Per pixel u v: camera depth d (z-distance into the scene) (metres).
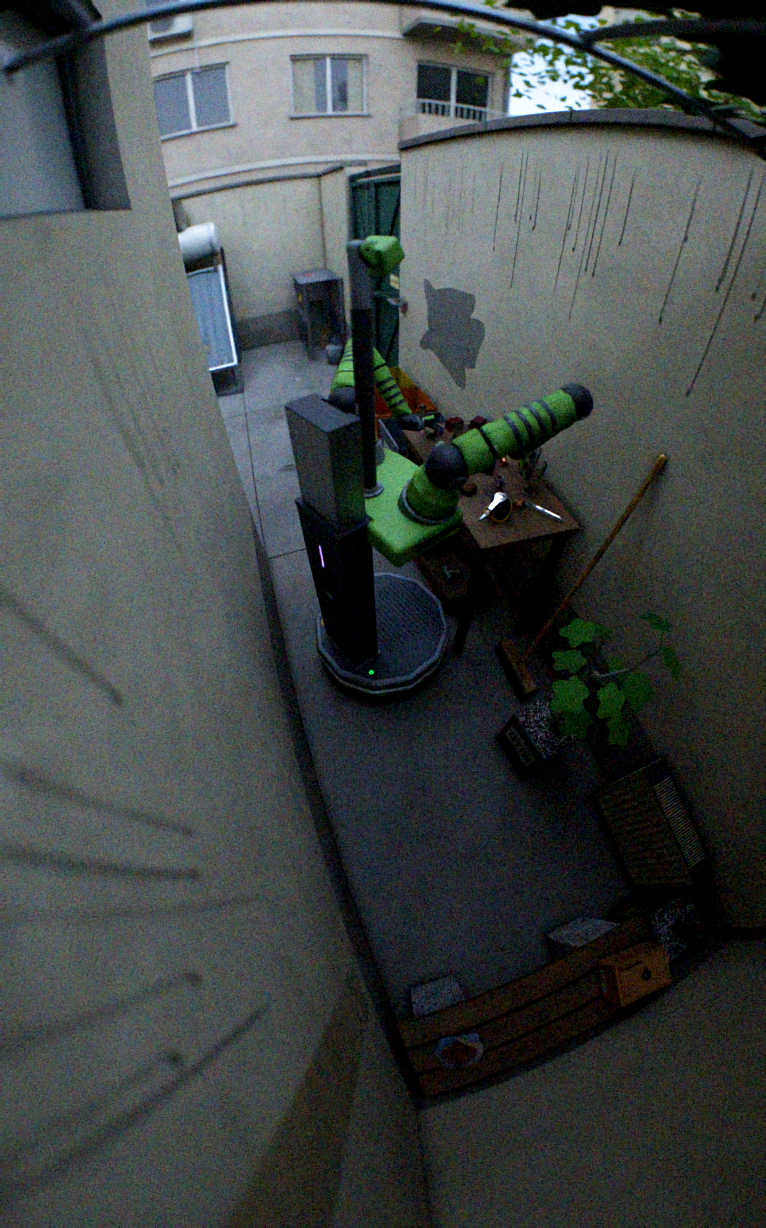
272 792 0.855
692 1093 0.386
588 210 0.795
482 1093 0.749
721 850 1.059
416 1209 0.265
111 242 0.380
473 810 1.714
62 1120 0.061
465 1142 0.527
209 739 0.563
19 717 0.188
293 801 1.063
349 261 0.665
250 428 3.371
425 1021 0.931
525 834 1.647
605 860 1.558
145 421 0.557
